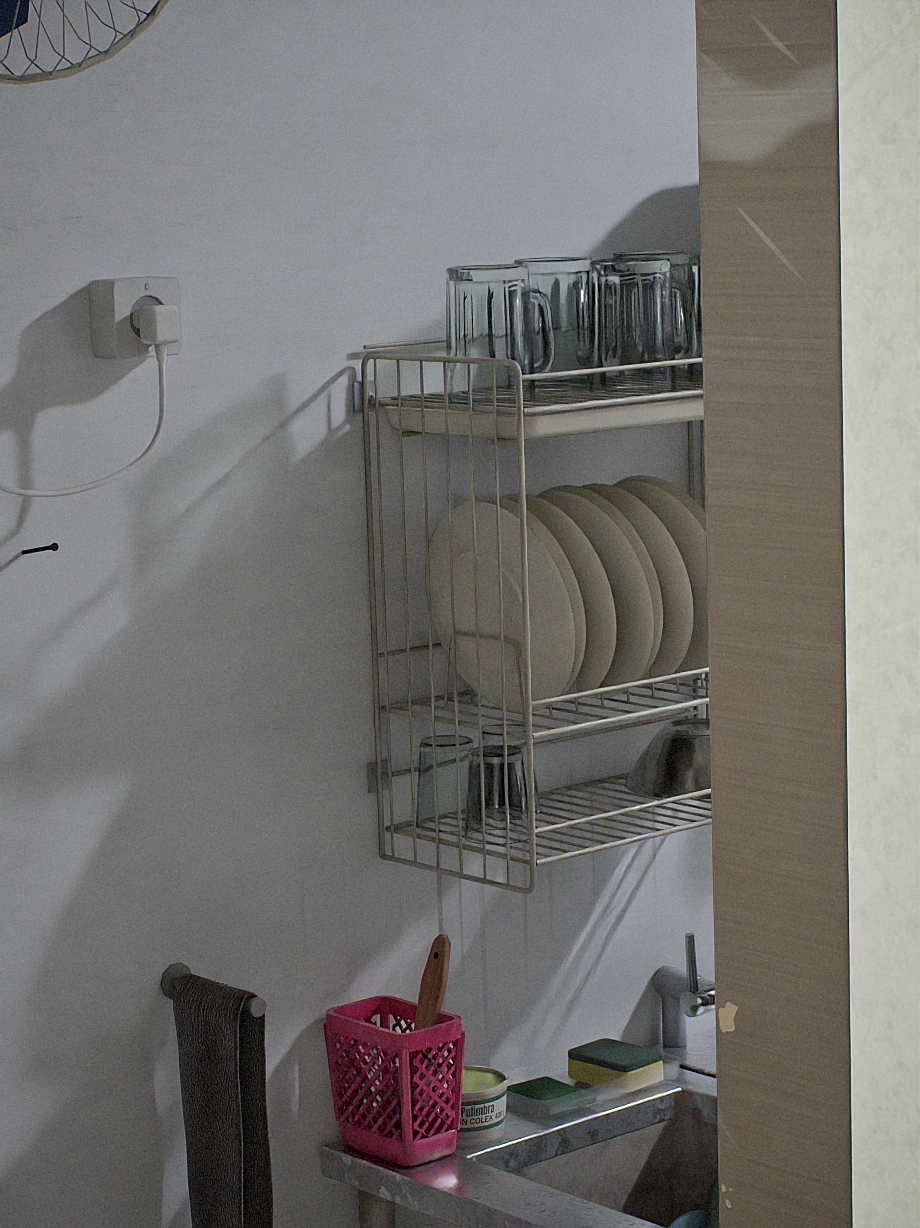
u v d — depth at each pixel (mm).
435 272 2941
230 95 2760
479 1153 2914
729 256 617
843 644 607
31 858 2697
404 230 2910
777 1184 640
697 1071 3155
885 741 601
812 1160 632
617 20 3067
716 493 628
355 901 2952
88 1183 2773
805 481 609
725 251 617
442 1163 2885
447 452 2807
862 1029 616
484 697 2918
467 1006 3063
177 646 2781
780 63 600
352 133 2857
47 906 2714
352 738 2929
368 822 2953
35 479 2661
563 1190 2995
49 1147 2740
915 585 590
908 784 598
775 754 625
